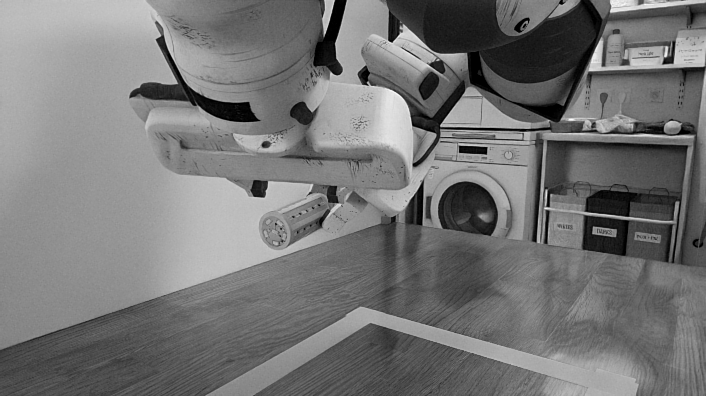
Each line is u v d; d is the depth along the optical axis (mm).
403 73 422
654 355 558
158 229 711
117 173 652
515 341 590
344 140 328
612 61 2695
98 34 614
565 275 831
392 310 680
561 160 2888
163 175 709
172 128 350
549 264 891
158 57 683
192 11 220
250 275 822
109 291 661
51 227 593
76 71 597
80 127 608
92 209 630
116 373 513
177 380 500
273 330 616
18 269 568
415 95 446
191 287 765
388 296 732
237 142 346
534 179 2649
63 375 508
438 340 591
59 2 574
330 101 344
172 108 350
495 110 2601
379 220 1207
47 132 578
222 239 810
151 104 351
